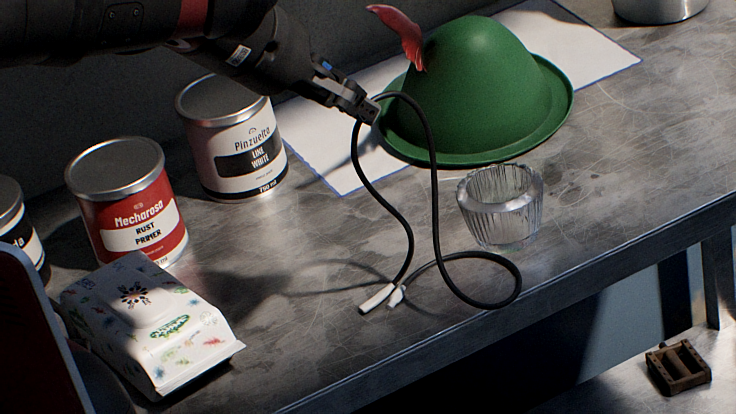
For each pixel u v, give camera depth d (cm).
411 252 168.1
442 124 186.6
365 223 181.5
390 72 204.9
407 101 156.5
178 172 195.3
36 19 105.7
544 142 188.0
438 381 247.2
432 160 160.3
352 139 155.1
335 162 191.5
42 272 180.1
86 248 186.4
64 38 108.4
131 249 178.1
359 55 209.9
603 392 254.3
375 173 188.5
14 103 190.2
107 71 193.8
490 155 187.1
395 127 194.2
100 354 169.3
